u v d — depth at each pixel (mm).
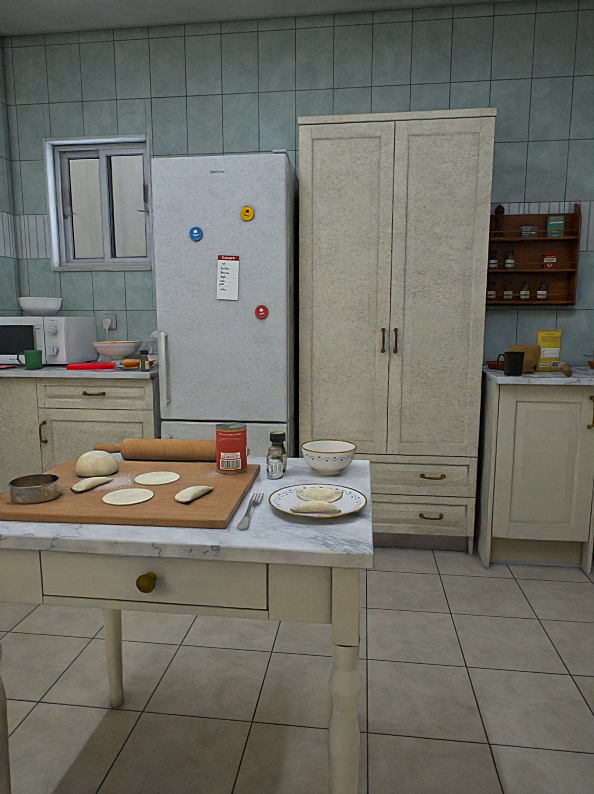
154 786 1329
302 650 1875
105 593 979
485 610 2133
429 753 1431
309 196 2462
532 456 2396
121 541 929
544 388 2346
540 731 1507
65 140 3028
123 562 965
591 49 2643
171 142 2956
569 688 1683
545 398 2351
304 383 2592
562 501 2408
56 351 2778
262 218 2311
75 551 943
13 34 2965
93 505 1047
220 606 961
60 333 2782
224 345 2413
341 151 2418
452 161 2367
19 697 1641
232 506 1041
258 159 2277
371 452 2601
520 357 2338
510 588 2307
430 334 2487
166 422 2502
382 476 2613
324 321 2538
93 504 1052
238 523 1002
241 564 938
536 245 2799
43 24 2864
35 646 1897
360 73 2788
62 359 2802
